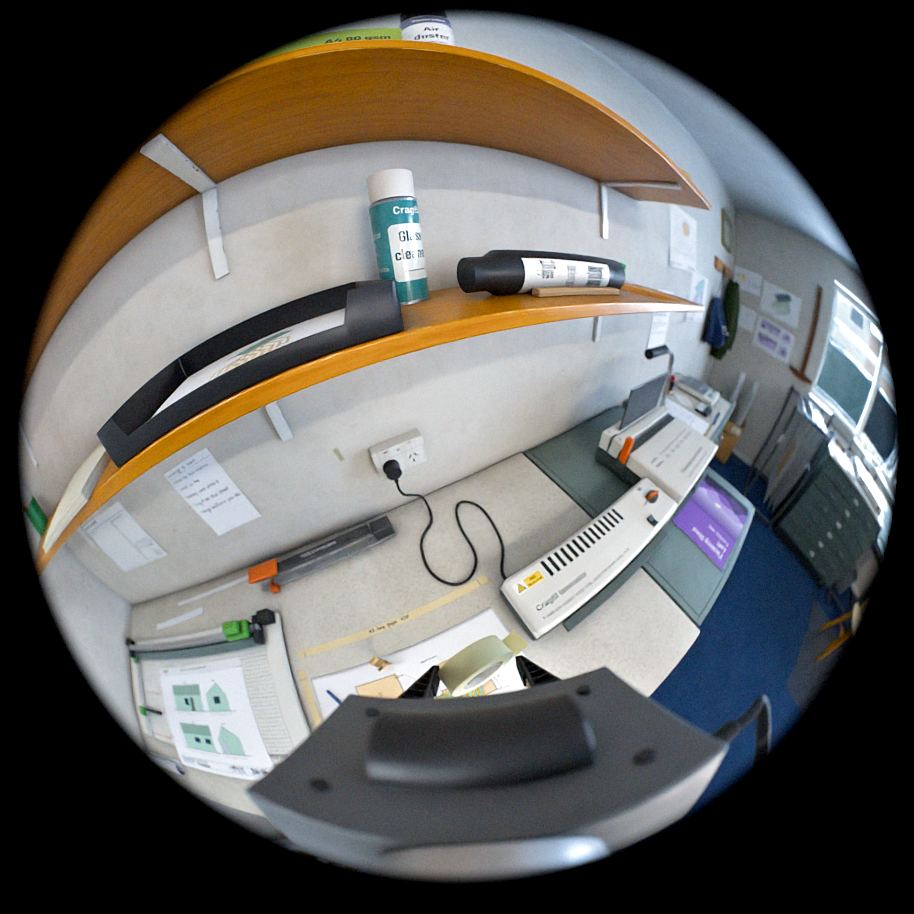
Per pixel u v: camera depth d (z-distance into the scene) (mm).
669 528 528
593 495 651
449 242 381
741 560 1013
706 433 775
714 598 353
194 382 213
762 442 1407
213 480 391
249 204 190
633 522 472
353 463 552
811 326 542
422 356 493
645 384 610
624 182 329
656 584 431
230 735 157
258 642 352
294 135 118
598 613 419
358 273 350
